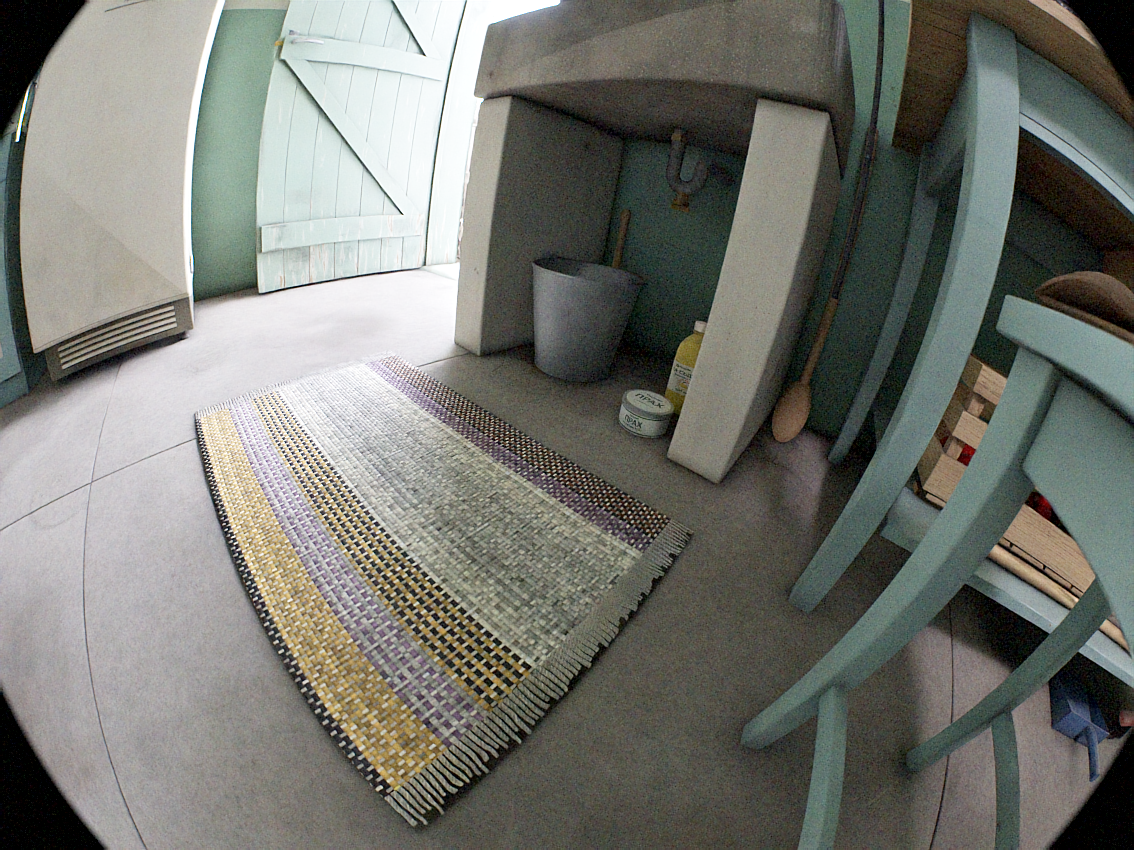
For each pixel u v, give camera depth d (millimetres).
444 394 769
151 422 477
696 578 478
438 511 500
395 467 556
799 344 917
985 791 129
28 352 320
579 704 316
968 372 346
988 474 128
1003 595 248
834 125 412
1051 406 91
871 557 539
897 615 170
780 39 335
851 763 242
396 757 232
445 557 438
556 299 829
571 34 510
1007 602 243
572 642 376
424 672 309
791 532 580
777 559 523
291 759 191
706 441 654
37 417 304
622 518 559
